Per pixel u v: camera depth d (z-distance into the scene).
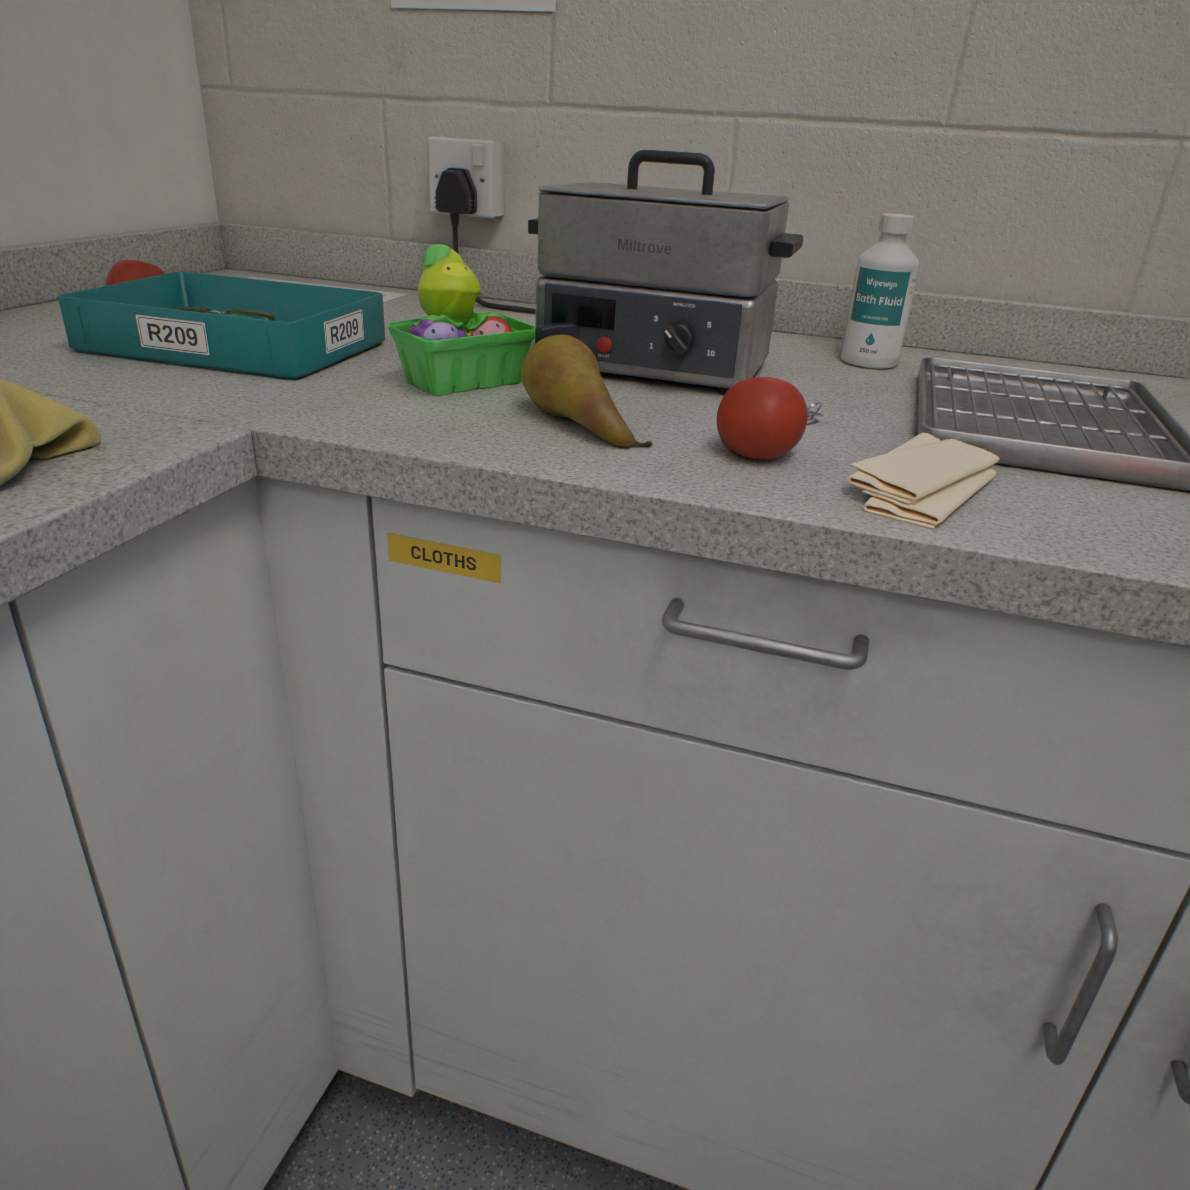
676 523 0.576
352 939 0.927
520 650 0.689
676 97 1.004
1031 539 0.541
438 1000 0.927
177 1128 0.764
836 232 1.013
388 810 0.820
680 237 0.744
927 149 0.951
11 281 0.955
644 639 0.649
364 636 0.734
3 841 0.536
